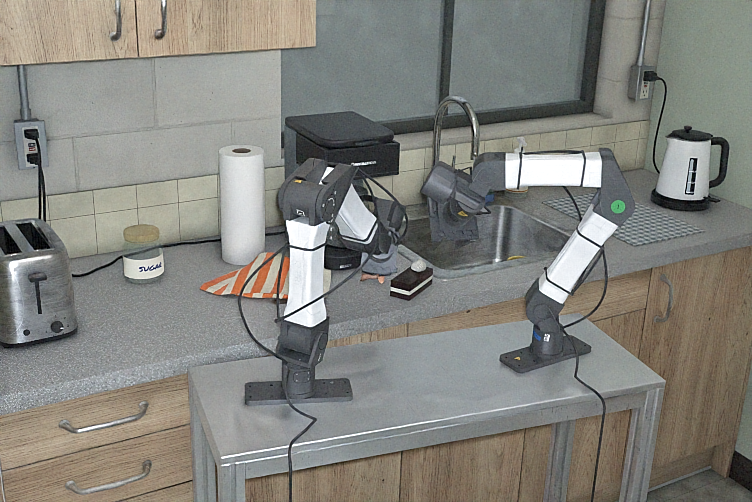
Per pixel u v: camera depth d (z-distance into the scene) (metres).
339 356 1.935
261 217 2.357
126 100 2.320
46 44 1.866
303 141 2.335
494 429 1.778
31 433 1.854
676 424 2.911
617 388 1.850
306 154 2.330
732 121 2.938
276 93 2.513
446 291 2.263
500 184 1.815
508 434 2.545
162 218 2.461
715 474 3.168
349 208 1.767
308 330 1.718
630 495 1.974
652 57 3.150
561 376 1.888
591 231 1.832
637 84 3.092
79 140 2.295
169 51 1.993
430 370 1.893
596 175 1.784
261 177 2.321
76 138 2.290
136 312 2.102
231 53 2.414
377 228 1.864
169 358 1.911
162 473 2.036
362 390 1.811
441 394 1.807
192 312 2.111
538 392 1.826
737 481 3.127
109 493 1.987
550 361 1.928
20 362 1.876
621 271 2.493
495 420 1.772
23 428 1.842
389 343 1.996
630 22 3.050
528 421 1.801
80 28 1.888
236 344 1.976
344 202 1.741
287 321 1.737
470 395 1.807
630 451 1.958
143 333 2.009
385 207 1.935
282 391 1.765
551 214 2.806
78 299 2.155
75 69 2.235
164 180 2.438
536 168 1.804
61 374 1.837
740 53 2.874
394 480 2.389
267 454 1.620
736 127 2.929
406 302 2.197
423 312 2.199
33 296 1.900
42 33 1.855
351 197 1.765
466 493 2.540
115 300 2.156
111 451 1.956
